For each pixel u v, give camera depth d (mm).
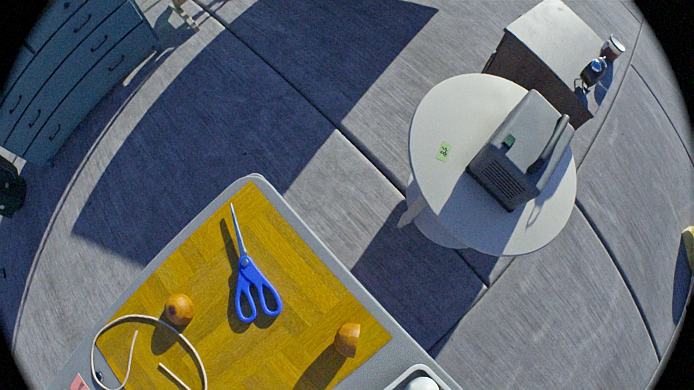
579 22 854
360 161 1359
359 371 500
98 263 1272
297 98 1428
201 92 1450
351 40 1501
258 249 544
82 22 912
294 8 1563
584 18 1624
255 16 1557
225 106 1428
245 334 513
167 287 529
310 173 1350
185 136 1399
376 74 1452
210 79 1466
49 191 1361
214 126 1406
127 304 521
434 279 1253
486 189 717
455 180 734
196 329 514
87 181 1366
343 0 1572
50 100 1059
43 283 1242
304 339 511
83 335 1189
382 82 1442
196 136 1398
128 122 1431
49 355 1146
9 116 846
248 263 526
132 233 1304
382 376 497
